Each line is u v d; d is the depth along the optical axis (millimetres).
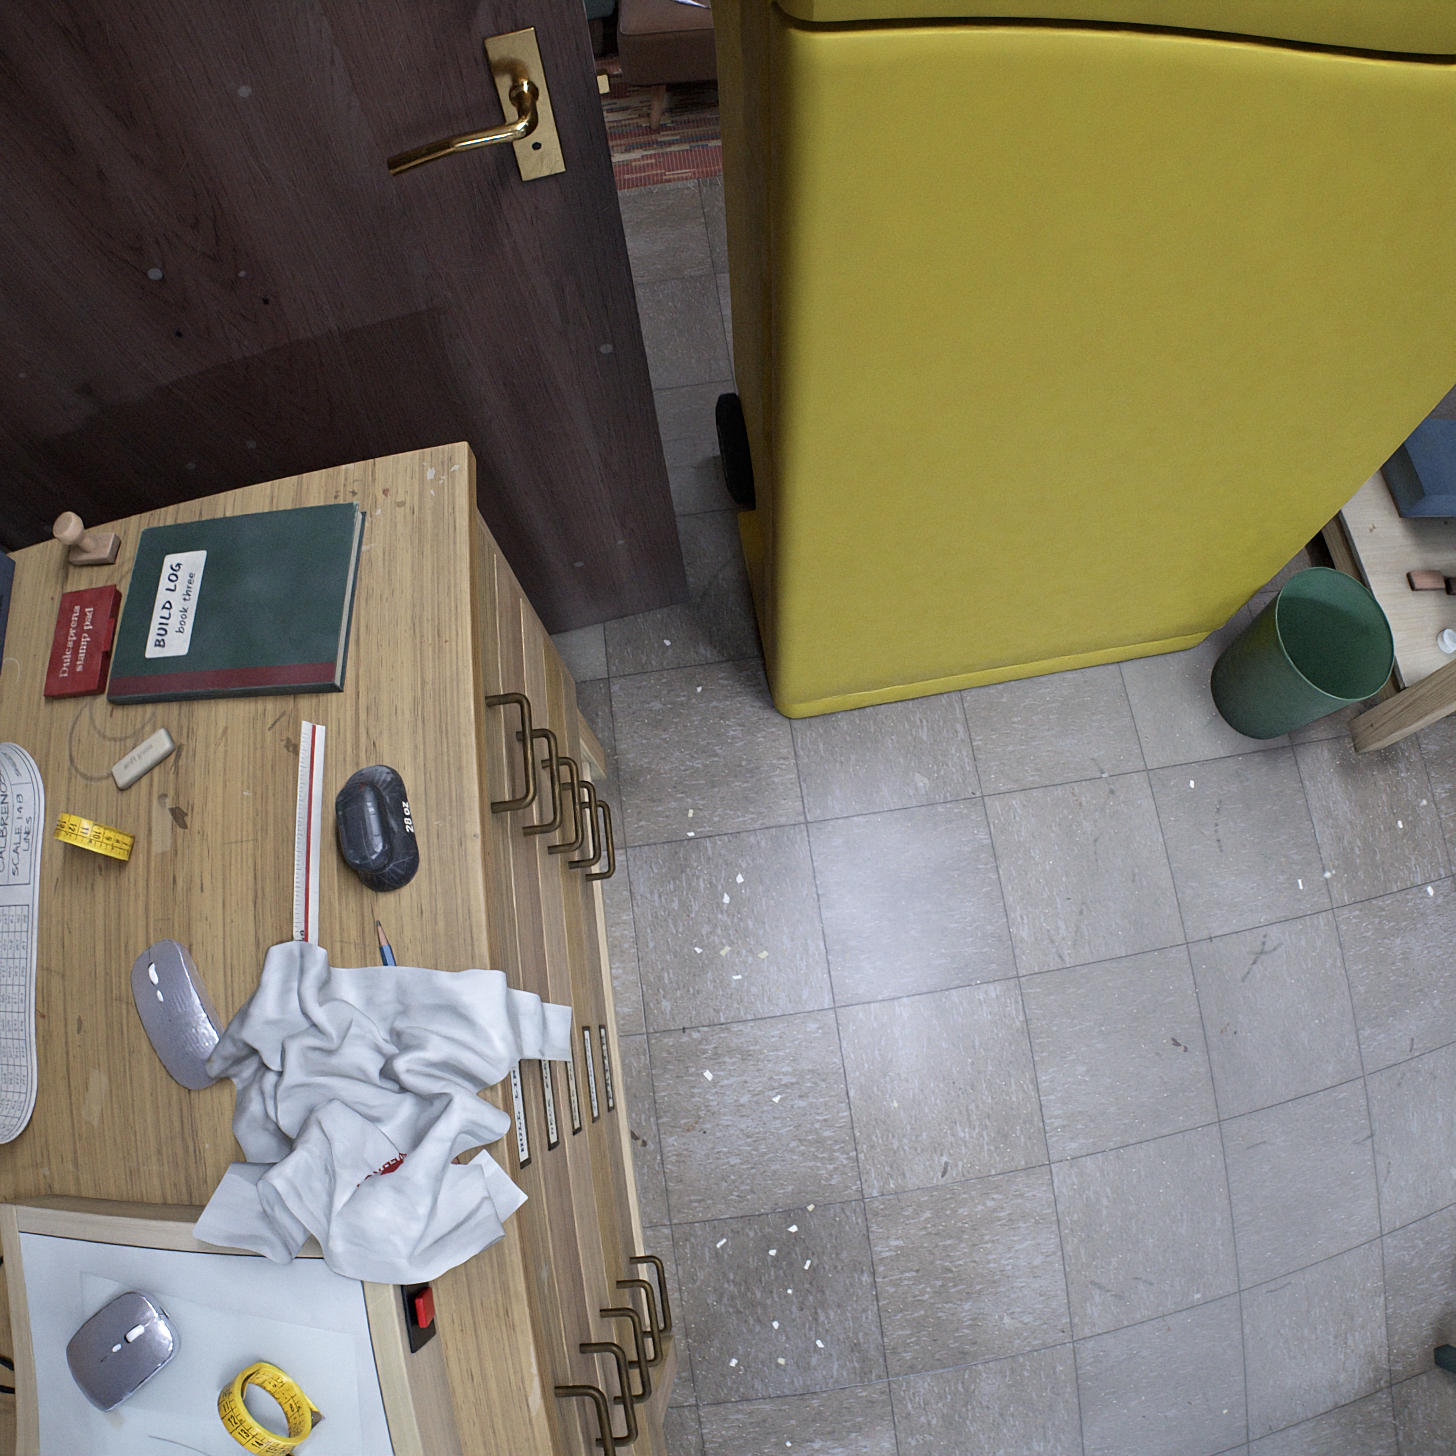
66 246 596
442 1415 472
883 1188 1304
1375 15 395
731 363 1759
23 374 701
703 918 1438
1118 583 1204
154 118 526
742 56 648
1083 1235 1265
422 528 685
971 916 1423
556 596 1455
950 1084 1347
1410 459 1345
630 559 1403
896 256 592
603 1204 854
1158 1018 1361
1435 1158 1249
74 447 822
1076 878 1434
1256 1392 1155
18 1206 470
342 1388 441
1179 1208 1267
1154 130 495
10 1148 546
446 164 672
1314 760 1475
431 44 559
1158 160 521
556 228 773
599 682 1564
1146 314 679
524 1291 522
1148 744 1496
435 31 549
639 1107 1354
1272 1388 1154
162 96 511
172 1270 461
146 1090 562
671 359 1767
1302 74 441
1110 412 811
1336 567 1474
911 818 1474
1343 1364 1152
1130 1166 1293
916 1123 1332
